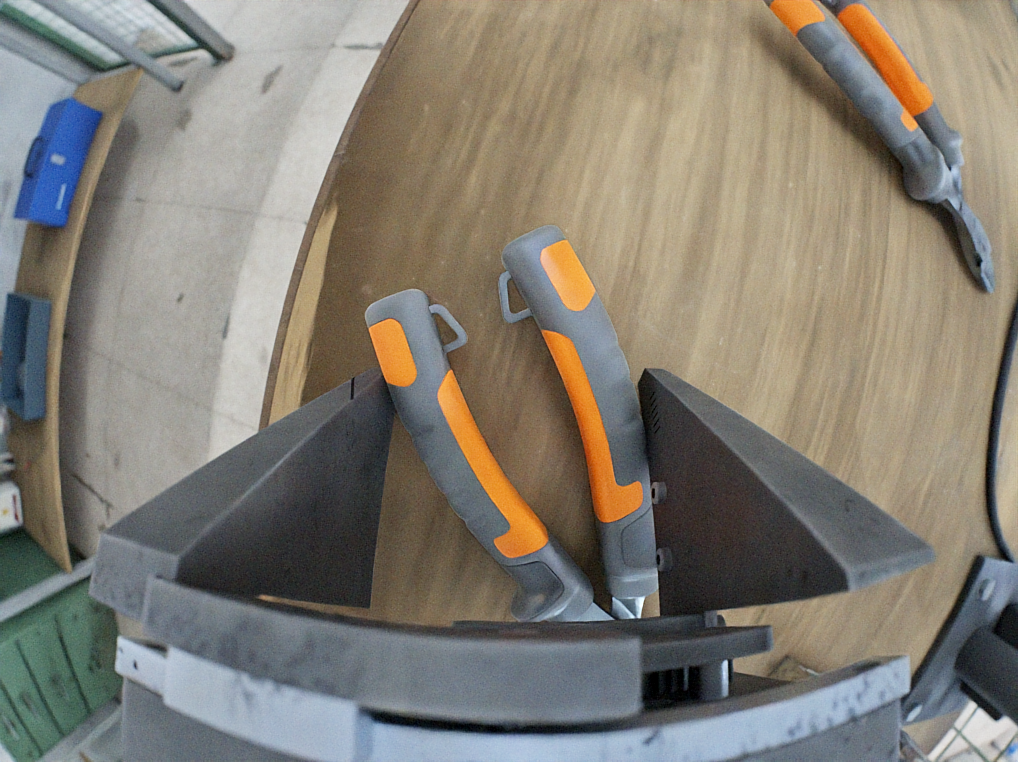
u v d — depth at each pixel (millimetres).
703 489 79
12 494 834
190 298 949
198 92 883
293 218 911
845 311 129
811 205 126
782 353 133
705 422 80
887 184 121
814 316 131
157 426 997
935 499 133
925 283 124
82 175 731
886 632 142
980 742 990
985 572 126
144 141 908
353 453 96
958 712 146
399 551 149
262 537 56
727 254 131
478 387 141
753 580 55
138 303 963
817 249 128
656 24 121
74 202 741
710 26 119
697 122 126
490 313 138
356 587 92
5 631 540
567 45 125
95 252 958
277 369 145
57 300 775
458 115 131
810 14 90
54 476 840
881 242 124
